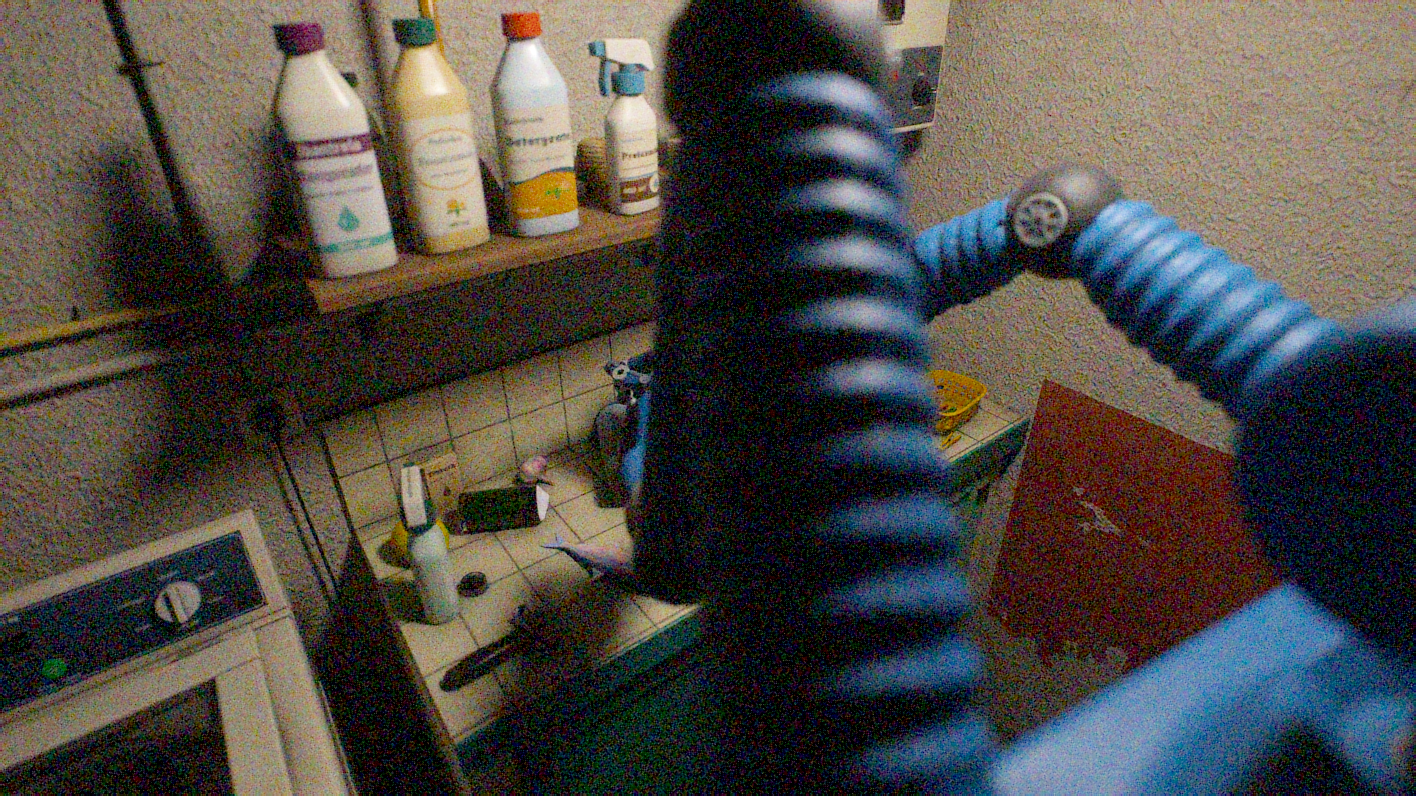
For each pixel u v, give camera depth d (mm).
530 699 921
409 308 1133
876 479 240
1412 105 898
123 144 845
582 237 930
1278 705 286
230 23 862
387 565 1137
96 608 914
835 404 244
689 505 522
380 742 1439
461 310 1187
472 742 875
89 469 953
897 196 296
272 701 897
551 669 962
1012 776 353
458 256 869
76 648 902
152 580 946
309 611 1231
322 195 761
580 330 1344
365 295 793
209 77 870
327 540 1201
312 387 1089
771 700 224
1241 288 556
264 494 1108
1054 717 1683
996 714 1837
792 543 233
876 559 232
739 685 232
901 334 260
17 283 835
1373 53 913
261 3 872
